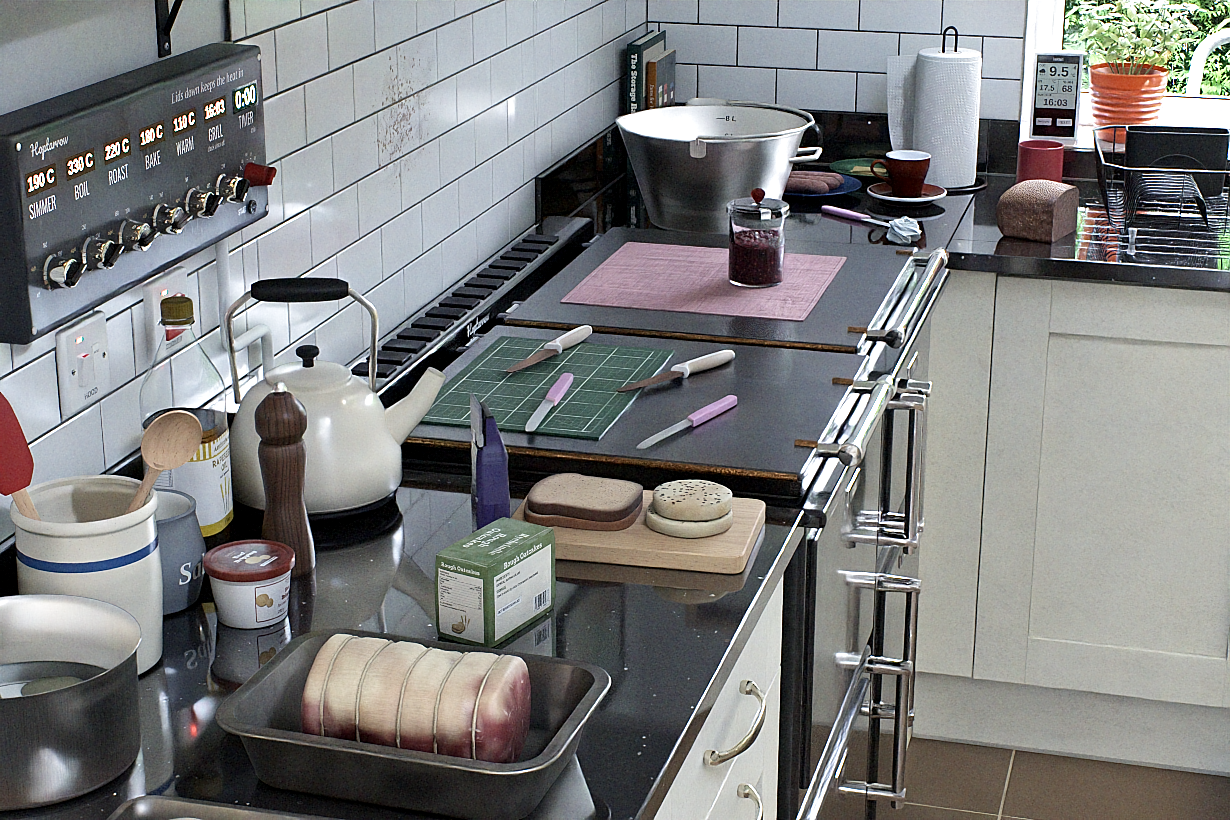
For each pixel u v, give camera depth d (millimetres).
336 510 2319
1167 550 3557
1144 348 3465
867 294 3099
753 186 3521
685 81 4137
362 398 2332
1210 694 3606
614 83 3938
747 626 2108
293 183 2588
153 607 1966
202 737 1859
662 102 4020
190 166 2184
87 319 2121
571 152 3714
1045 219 3514
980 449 3583
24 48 1996
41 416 2064
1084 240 3542
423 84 2985
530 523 2110
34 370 2044
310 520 2307
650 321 2965
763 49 4077
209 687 1952
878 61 4026
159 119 2110
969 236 3566
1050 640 3653
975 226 3632
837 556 2618
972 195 3854
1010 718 3771
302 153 2606
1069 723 3744
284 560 2079
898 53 4012
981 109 4001
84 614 1879
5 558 2004
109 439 2199
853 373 2742
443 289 3139
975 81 3847
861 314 3000
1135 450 3520
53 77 2050
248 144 2311
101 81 2103
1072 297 3463
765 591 2186
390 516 2356
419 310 3053
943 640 3706
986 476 3594
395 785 1723
